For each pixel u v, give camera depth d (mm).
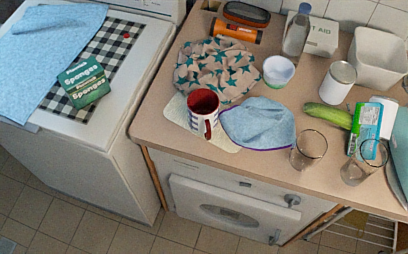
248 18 1058
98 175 1057
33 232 1585
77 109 854
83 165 1016
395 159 799
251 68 960
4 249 1537
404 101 937
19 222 1610
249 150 849
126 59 962
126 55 970
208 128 789
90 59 830
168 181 1187
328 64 1004
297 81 967
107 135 831
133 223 1628
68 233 1591
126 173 1015
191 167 1008
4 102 876
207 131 793
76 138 827
